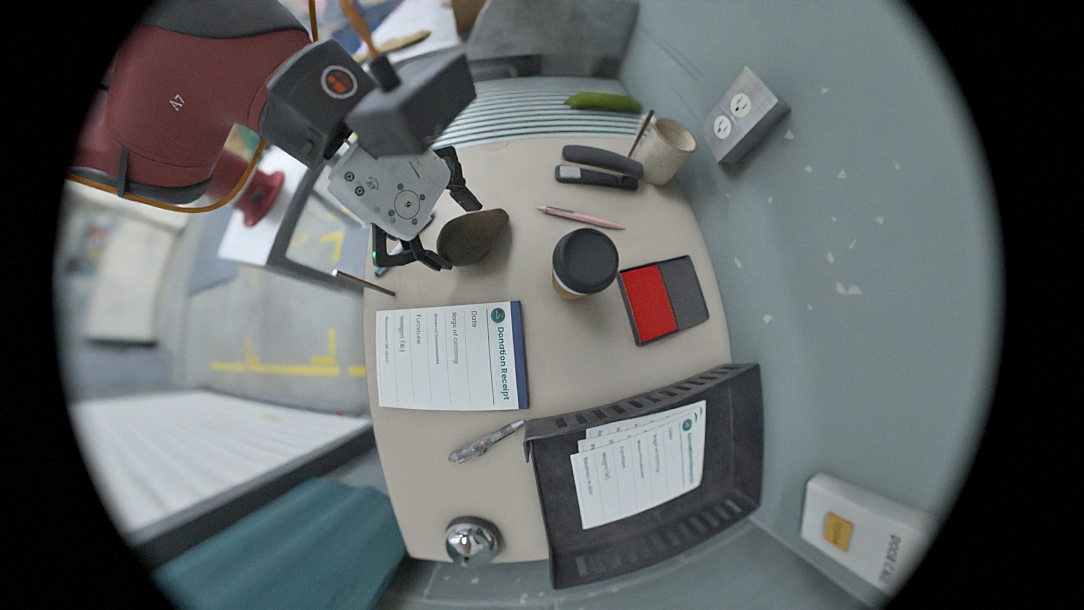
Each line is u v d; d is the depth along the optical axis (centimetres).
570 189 33.2
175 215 106.3
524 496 23.2
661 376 26.9
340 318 103.0
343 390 94.0
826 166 10.2
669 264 30.2
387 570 15.2
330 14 109.1
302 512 20.7
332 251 112.2
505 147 35.2
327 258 111.2
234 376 89.7
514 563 21.6
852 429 8.3
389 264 19.4
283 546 12.8
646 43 28.1
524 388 25.9
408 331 27.3
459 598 14.9
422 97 7.6
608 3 24.4
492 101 38.7
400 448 24.3
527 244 31.0
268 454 35.7
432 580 17.5
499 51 35.0
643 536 19.7
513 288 29.6
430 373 26.2
